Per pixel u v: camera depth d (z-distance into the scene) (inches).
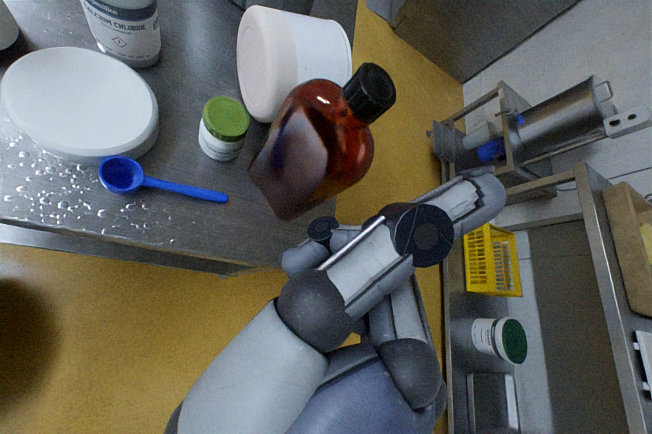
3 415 28.73
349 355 2.54
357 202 60.99
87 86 9.33
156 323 37.25
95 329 33.95
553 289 61.65
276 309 2.81
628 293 36.49
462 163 76.05
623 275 37.33
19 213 8.57
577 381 54.41
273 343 2.32
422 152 78.02
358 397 2.23
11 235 25.62
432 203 2.73
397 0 81.80
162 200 10.72
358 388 2.27
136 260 30.12
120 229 9.81
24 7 9.86
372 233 2.74
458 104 95.57
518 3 72.82
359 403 2.20
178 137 11.58
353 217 59.40
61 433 30.53
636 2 61.07
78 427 31.30
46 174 9.12
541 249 65.73
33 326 31.31
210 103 10.17
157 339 36.90
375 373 2.34
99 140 9.15
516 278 60.97
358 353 2.55
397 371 2.38
